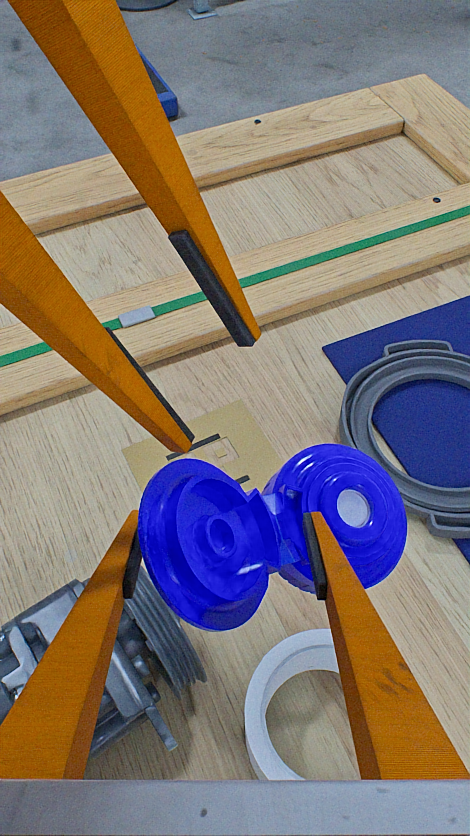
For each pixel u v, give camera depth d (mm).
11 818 57
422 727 99
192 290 644
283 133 809
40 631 377
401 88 872
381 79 2066
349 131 811
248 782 61
